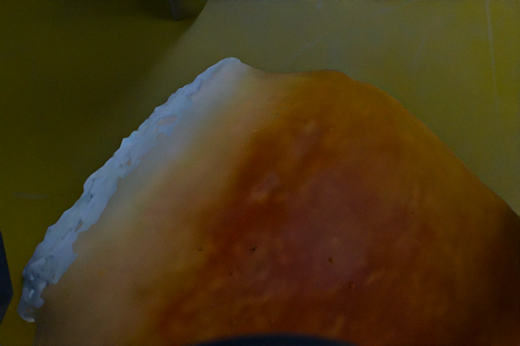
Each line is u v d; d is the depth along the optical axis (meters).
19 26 0.143
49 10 0.144
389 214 0.101
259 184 0.099
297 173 0.100
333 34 0.153
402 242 0.101
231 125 0.106
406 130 0.111
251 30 0.150
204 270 0.096
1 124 0.143
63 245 0.103
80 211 0.106
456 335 0.101
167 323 0.095
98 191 0.104
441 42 0.156
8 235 0.144
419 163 0.107
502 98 0.159
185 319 0.095
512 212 0.120
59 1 0.144
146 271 0.097
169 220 0.100
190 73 0.149
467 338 0.102
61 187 0.146
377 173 0.103
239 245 0.097
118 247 0.100
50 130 0.145
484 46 0.158
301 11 0.152
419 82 0.156
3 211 0.144
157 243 0.099
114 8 0.146
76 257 0.102
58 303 0.102
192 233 0.098
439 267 0.103
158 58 0.148
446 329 0.101
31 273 0.106
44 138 0.145
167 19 0.147
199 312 0.095
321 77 0.114
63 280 0.102
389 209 0.101
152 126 0.106
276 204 0.098
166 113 0.108
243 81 0.112
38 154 0.145
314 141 0.103
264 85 0.112
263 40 0.151
